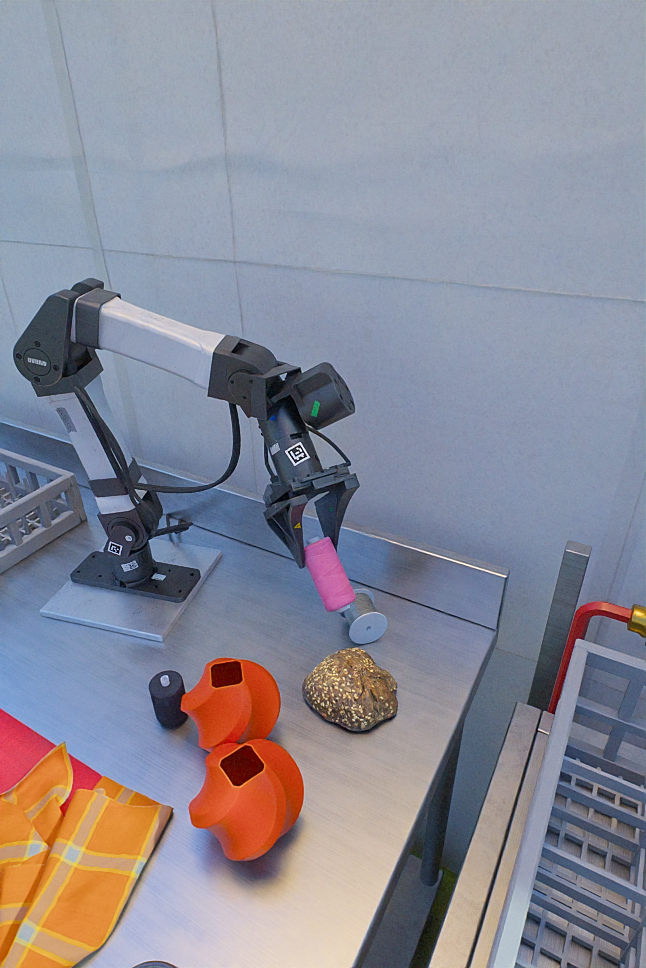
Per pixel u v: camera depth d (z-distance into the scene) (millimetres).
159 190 885
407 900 1145
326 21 670
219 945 507
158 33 774
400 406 856
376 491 951
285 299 867
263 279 869
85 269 1053
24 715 717
